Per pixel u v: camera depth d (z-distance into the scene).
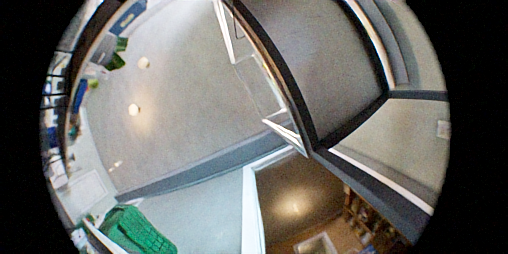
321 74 0.309
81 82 0.254
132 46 1.731
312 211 2.559
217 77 1.968
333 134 0.325
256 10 0.268
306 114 0.300
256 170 1.716
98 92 1.899
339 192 2.466
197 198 1.442
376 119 0.519
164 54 1.845
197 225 0.905
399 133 0.329
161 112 2.070
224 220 0.890
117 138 2.179
